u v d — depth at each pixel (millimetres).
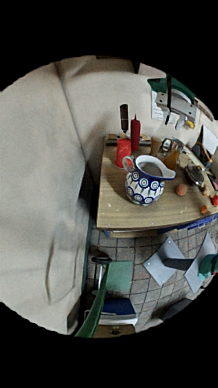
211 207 156
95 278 658
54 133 309
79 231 631
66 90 237
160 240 744
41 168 272
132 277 599
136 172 183
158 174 210
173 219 204
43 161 277
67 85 198
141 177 174
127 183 217
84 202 768
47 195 314
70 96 287
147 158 188
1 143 94
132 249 773
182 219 194
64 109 326
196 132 244
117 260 740
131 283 559
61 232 397
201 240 496
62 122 347
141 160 192
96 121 471
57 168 374
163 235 763
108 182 320
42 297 131
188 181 251
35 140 215
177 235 702
